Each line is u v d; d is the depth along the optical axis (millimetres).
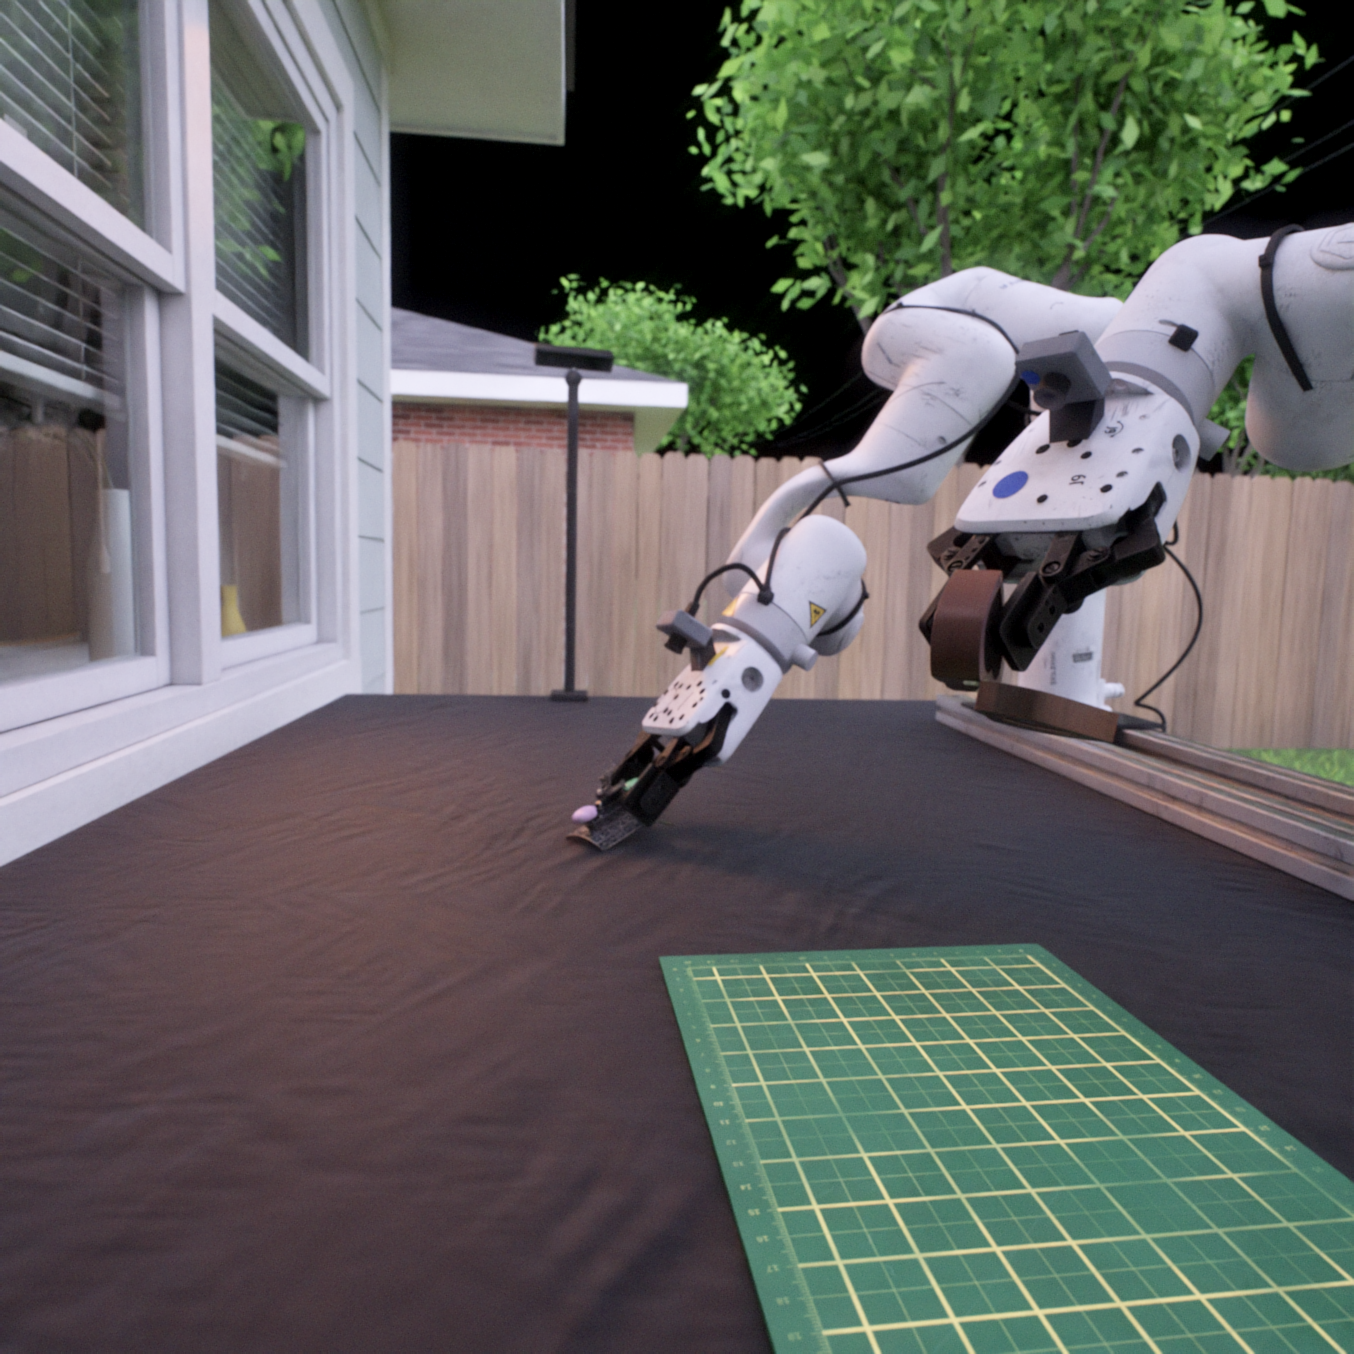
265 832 740
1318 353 507
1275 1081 404
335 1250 291
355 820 781
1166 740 1038
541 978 488
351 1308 269
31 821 840
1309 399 530
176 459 1238
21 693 918
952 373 838
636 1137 353
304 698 1709
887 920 583
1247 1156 346
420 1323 264
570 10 2557
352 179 2034
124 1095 372
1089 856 730
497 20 2335
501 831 759
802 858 706
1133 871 695
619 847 723
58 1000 451
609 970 500
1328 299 488
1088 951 542
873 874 672
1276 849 708
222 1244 292
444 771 977
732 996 466
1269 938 569
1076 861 716
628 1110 370
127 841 707
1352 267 482
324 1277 280
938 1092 384
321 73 1824
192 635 1263
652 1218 309
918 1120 364
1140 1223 308
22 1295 271
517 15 2312
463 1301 272
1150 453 473
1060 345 484
